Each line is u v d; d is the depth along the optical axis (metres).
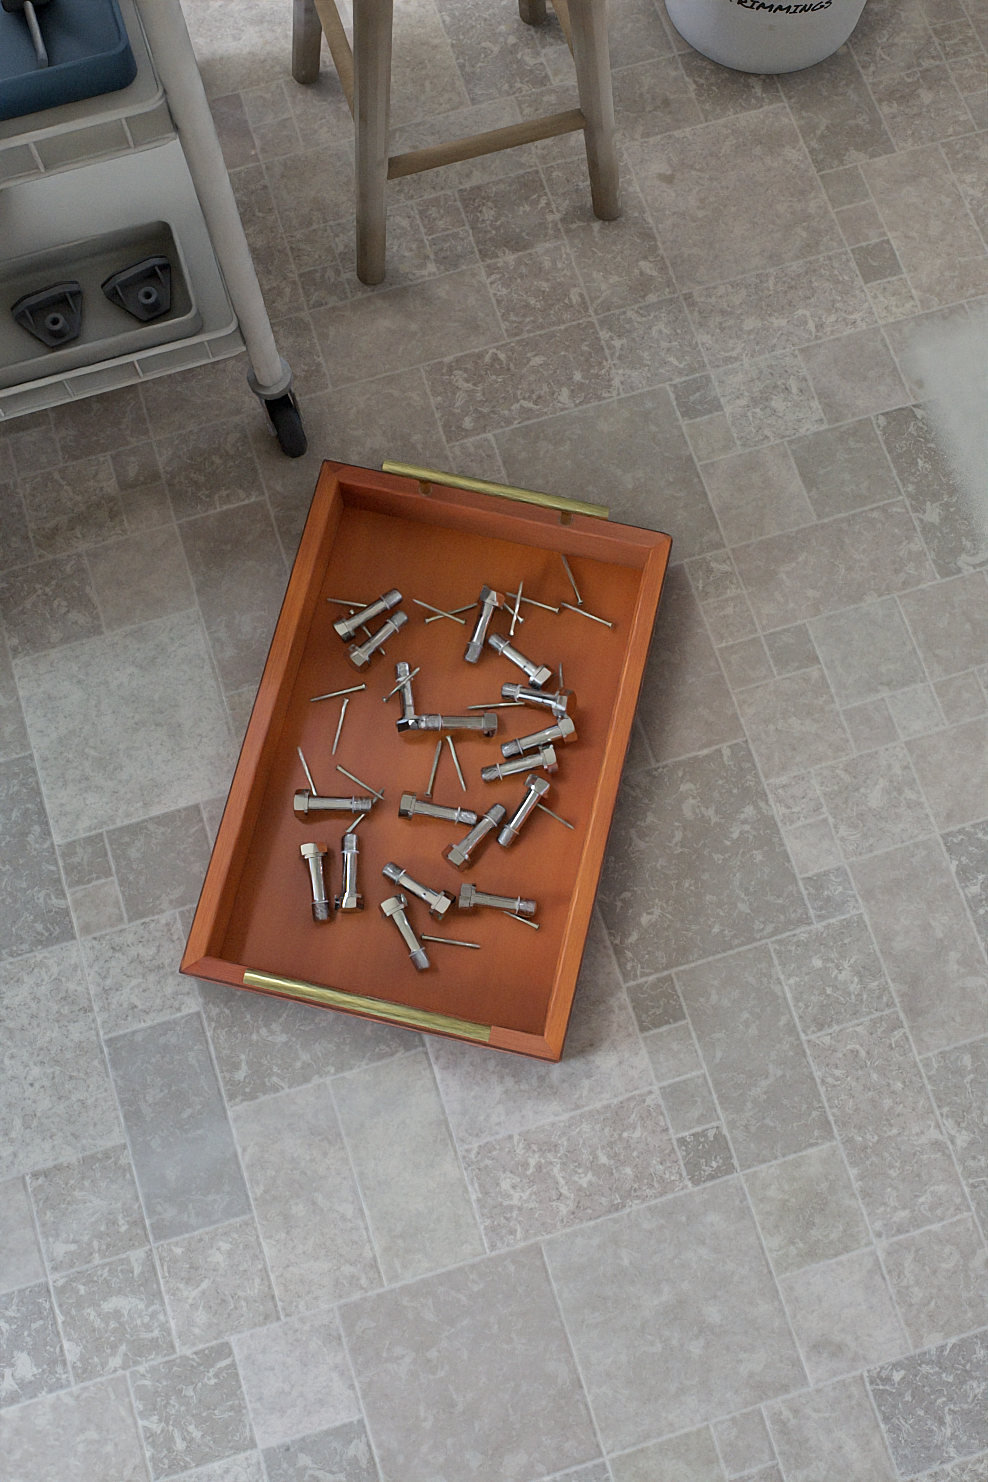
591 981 1.202
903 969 1.204
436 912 1.190
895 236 1.375
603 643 1.269
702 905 1.217
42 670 1.267
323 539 1.243
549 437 1.323
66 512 1.304
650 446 1.321
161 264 1.155
